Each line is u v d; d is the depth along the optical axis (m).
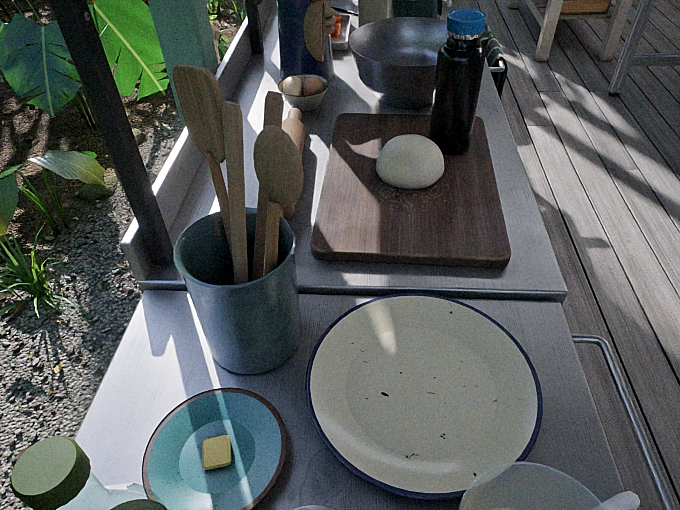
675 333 1.722
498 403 0.559
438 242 0.715
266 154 0.404
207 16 1.078
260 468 0.507
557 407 0.558
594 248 2.032
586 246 2.041
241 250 0.535
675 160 2.463
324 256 0.714
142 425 0.554
